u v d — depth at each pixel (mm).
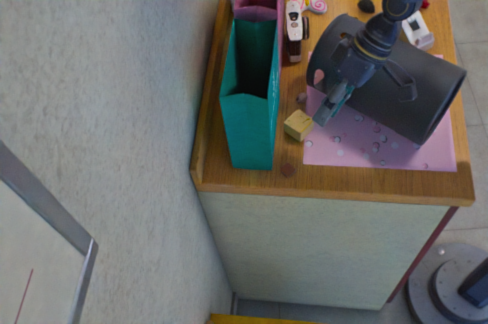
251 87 1058
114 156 575
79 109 479
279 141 1036
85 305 516
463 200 941
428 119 887
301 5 1212
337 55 822
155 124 727
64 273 442
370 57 782
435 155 989
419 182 963
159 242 779
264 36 915
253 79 1031
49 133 425
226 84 859
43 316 409
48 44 416
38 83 404
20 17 374
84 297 479
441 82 878
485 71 2186
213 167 1018
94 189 524
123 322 633
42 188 391
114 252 590
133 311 670
